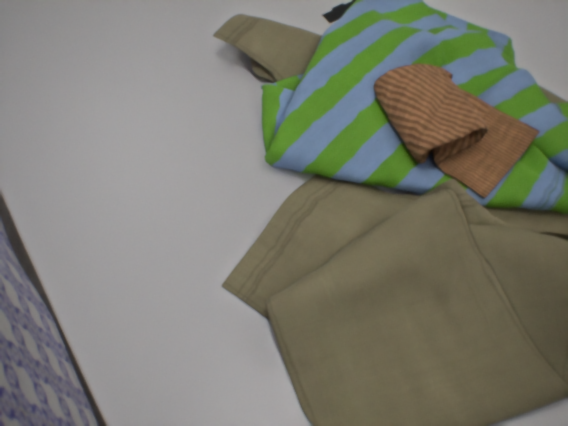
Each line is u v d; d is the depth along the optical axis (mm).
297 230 377
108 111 444
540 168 398
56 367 302
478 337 344
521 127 403
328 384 335
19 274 341
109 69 466
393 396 330
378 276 342
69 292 369
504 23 497
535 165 399
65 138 431
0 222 388
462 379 333
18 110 444
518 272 347
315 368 339
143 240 388
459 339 345
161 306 364
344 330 343
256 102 450
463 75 444
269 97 428
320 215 378
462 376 334
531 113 415
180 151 426
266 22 461
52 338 328
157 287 371
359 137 401
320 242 370
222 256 382
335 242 368
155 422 329
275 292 366
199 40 484
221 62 471
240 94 454
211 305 365
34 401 234
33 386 244
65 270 376
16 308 283
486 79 440
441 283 350
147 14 499
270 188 410
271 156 402
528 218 393
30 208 400
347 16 469
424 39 433
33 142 429
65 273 375
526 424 329
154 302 366
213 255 383
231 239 389
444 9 505
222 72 466
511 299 348
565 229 388
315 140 400
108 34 486
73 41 482
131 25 492
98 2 507
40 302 351
